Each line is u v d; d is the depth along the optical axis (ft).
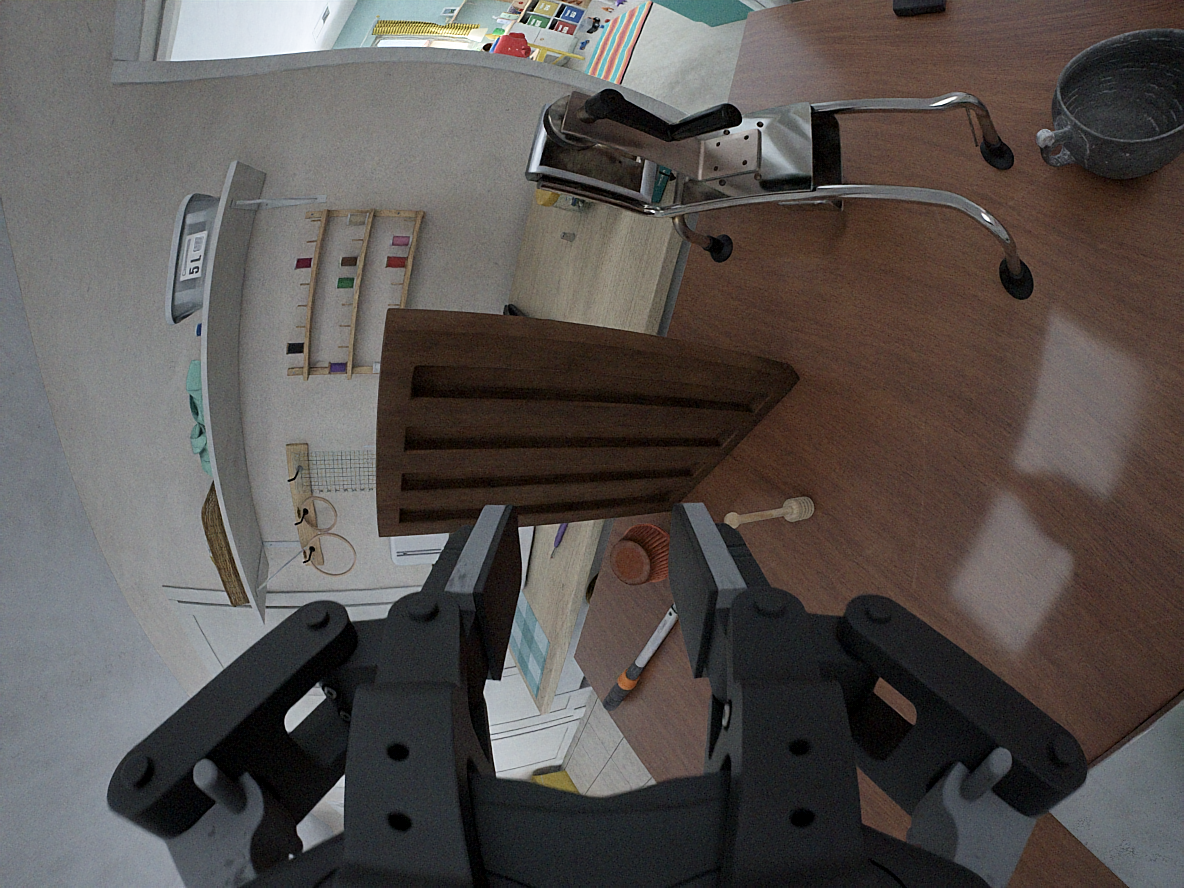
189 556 2.662
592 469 1.336
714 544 0.270
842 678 0.181
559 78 2.461
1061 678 0.384
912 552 0.910
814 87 0.900
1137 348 0.237
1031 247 0.468
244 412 2.639
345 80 1.596
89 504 1.434
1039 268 0.467
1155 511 0.215
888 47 0.534
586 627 2.429
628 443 1.246
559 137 0.884
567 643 2.726
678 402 1.160
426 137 2.360
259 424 2.775
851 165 0.913
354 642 0.182
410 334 0.665
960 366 0.768
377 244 2.676
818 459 1.184
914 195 0.567
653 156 0.991
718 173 1.017
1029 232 0.455
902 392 0.932
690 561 0.274
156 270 1.392
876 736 0.167
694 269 1.588
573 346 0.833
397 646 0.170
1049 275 0.442
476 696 0.210
